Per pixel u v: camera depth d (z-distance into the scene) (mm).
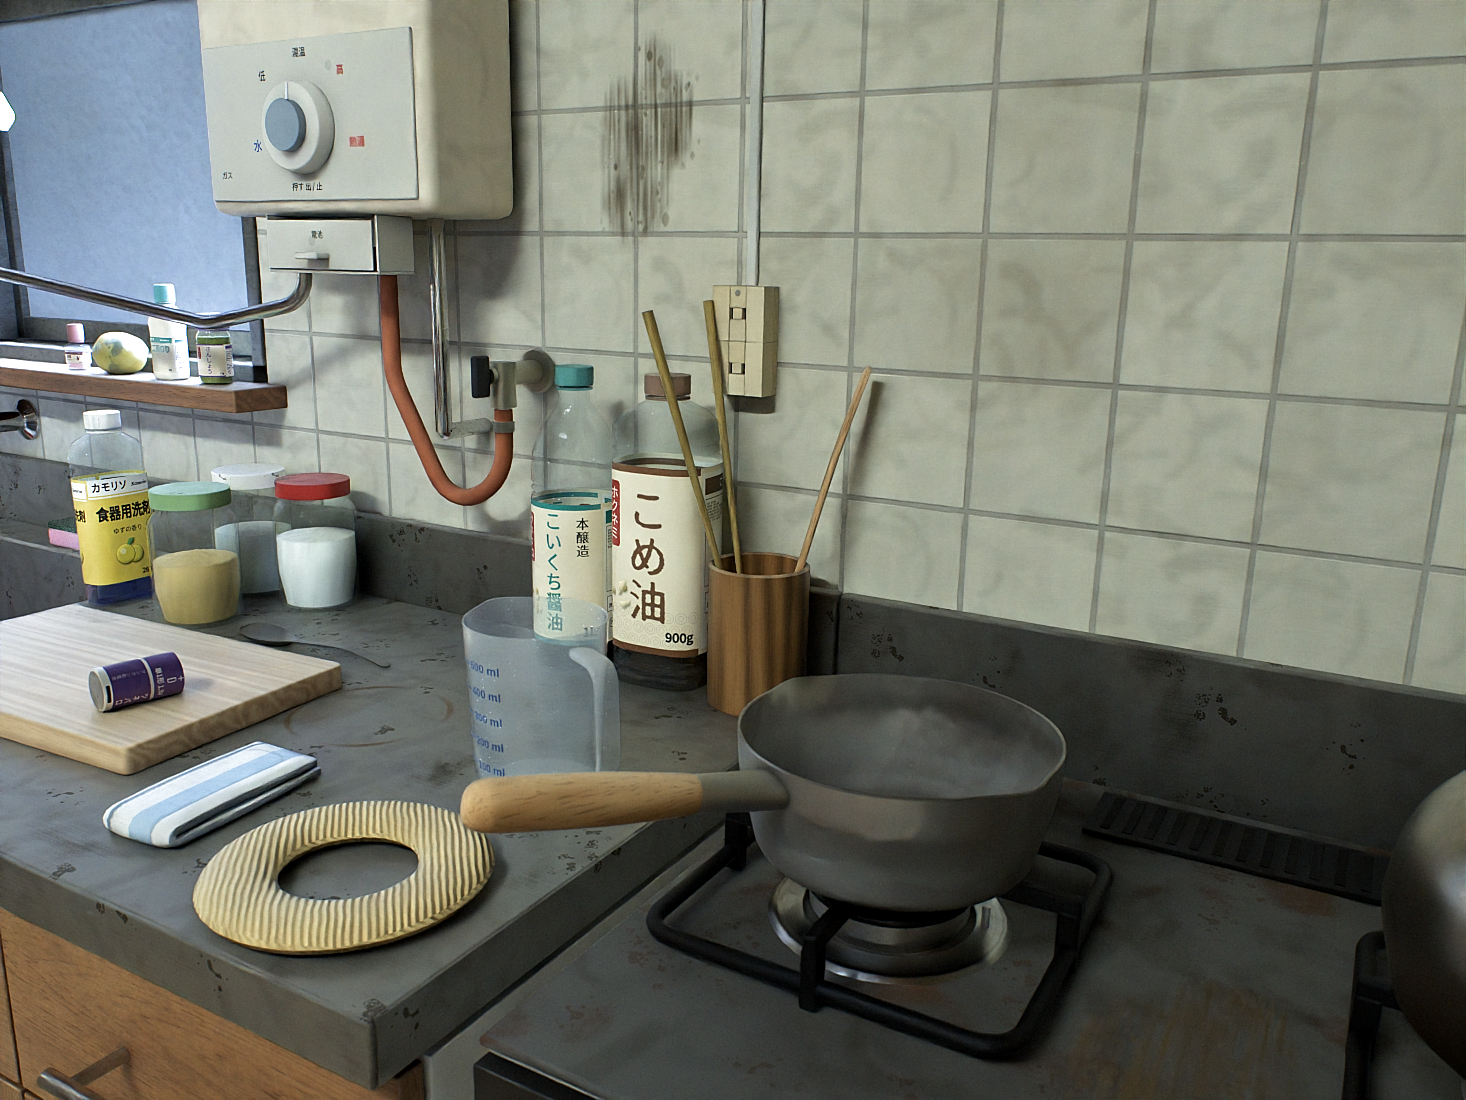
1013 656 930
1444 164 742
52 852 724
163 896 677
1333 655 831
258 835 714
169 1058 706
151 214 1476
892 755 737
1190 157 814
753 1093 525
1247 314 816
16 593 1524
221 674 974
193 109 1400
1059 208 864
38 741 870
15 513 1613
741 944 640
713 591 958
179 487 1164
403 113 985
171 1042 701
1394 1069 550
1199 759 873
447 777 840
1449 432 770
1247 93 789
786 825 598
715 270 1018
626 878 761
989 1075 540
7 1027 805
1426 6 731
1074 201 858
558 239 1094
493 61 1037
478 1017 646
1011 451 918
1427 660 802
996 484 930
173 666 912
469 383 1183
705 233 1015
